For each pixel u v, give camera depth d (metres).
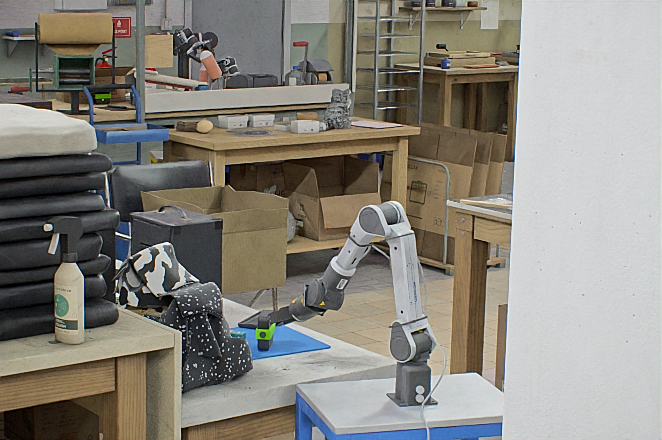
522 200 2.239
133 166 6.052
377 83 11.737
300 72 8.565
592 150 2.117
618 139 2.077
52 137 2.991
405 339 3.192
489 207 5.387
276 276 5.830
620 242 2.092
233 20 11.313
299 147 7.699
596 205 2.121
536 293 2.234
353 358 3.568
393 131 7.980
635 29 2.034
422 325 3.238
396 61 12.369
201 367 3.280
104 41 7.562
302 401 3.303
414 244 3.220
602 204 2.112
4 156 2.948
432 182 8.351
